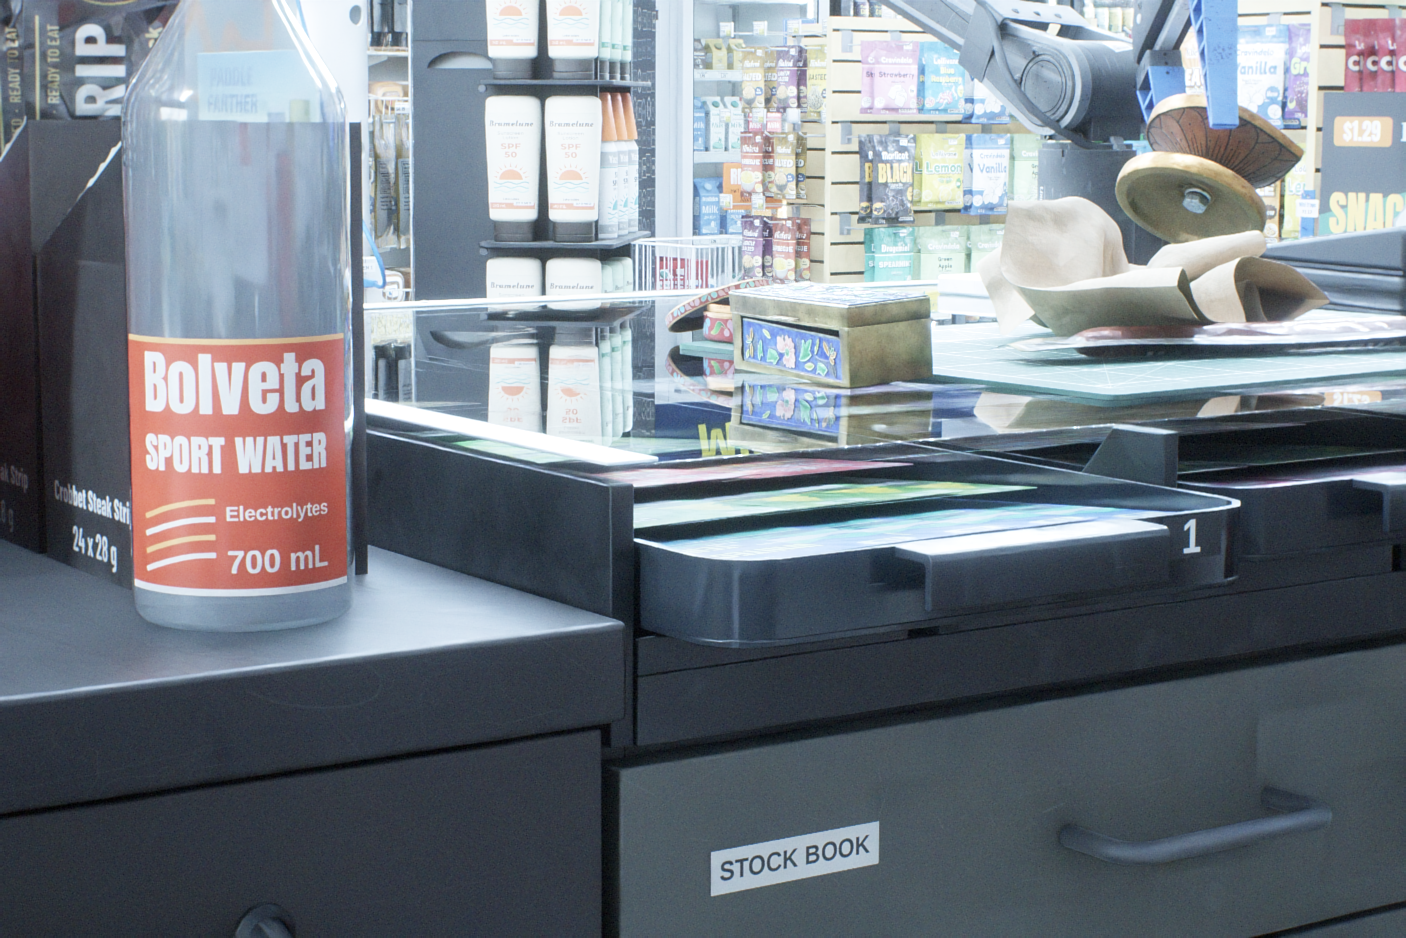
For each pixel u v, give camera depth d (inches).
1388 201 79.24
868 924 38.47
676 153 403.51
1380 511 42.60
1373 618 43.86
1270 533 41.23
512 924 34.91
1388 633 45.18
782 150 277.64
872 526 39.65
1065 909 40.66
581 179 131.46
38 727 30.39
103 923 31.63
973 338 53.91
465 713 33.58
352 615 35.11
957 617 36.15
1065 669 40.08
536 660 34.08
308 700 32.30
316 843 33.13
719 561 34.28
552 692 34.28
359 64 131.61
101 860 31.52
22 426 40.02
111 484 37.17
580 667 34.48
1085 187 66.68
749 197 283.67
